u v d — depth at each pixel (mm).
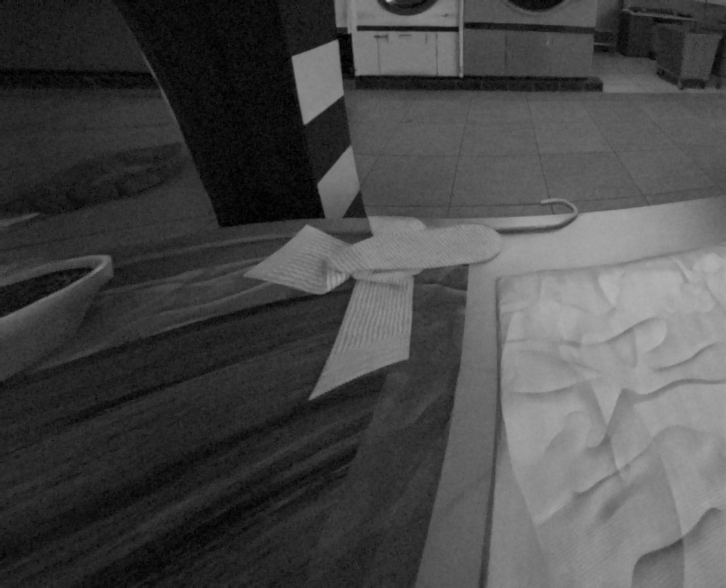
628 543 217
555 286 397
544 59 3914
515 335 340
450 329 340
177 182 1671
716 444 260
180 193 1594
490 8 3584
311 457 246
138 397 285
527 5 3635
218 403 275
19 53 2720
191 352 307
